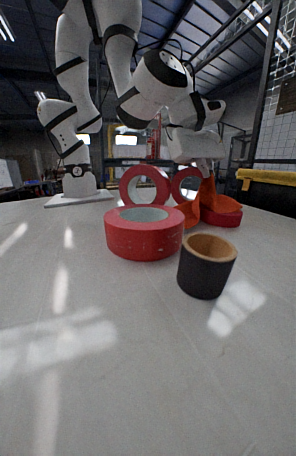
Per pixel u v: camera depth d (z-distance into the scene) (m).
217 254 0.146
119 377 0.069
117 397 0.061
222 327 0.097
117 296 0.130
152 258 0.182
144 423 0.051
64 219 0.339
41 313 0.106
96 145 7.742
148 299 0.127
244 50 1.957
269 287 0.130
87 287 0.139
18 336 0.086
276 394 0.057
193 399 0.059
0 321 0.094
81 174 0.523
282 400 0.054
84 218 0.344
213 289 0.116
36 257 0.184
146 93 0.241
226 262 0.103
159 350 0.084
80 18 0.266
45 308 0.111
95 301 0.123
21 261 0.173
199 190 0.299
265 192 0.606
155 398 0.060
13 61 2.085
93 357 0.079
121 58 0.276
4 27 1.263
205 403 0.057
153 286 0.143
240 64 2.292
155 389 0.064
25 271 0.155
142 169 0.314
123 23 0.221
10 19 1.394
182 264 0.131
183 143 0.255
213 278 0.110
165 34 1.803
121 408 0.056
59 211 0.409
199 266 0.112
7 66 2.173
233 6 1.158
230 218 0.277
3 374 0.064
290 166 1.281
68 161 0.495
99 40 0.316
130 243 0.175
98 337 0.092
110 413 0.054
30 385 0.062
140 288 0.141
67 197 0.549
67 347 0.083
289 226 0.295
